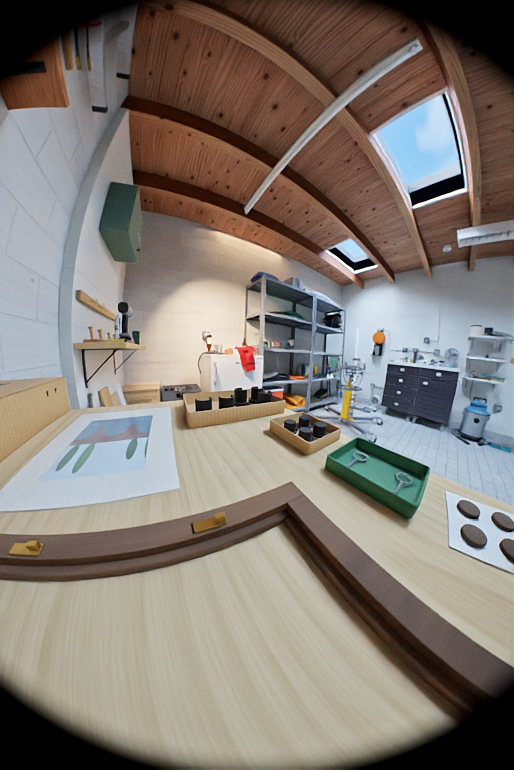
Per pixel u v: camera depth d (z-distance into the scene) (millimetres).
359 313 2879
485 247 869
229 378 1485
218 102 347
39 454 115
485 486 617
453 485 107
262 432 256
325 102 284
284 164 690
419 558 58
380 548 73
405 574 52
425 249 1343
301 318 2091
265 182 872
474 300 1266
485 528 53
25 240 192
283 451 204
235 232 1720
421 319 1944
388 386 2197
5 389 116
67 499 82
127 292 1324
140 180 759
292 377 2370
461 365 1526
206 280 1729
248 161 706
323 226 1492
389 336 2421
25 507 58
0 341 189
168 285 1526
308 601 50
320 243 1824
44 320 351
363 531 88
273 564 72
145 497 112
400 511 94
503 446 951
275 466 173
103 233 551
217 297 1841
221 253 1742
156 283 1456
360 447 199
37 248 245
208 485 138
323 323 2762
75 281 444
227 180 966
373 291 2560
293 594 55
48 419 181
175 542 70
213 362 1380
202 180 942
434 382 1627
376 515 100
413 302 2004
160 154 634
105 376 847
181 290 1610
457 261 1310
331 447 211
